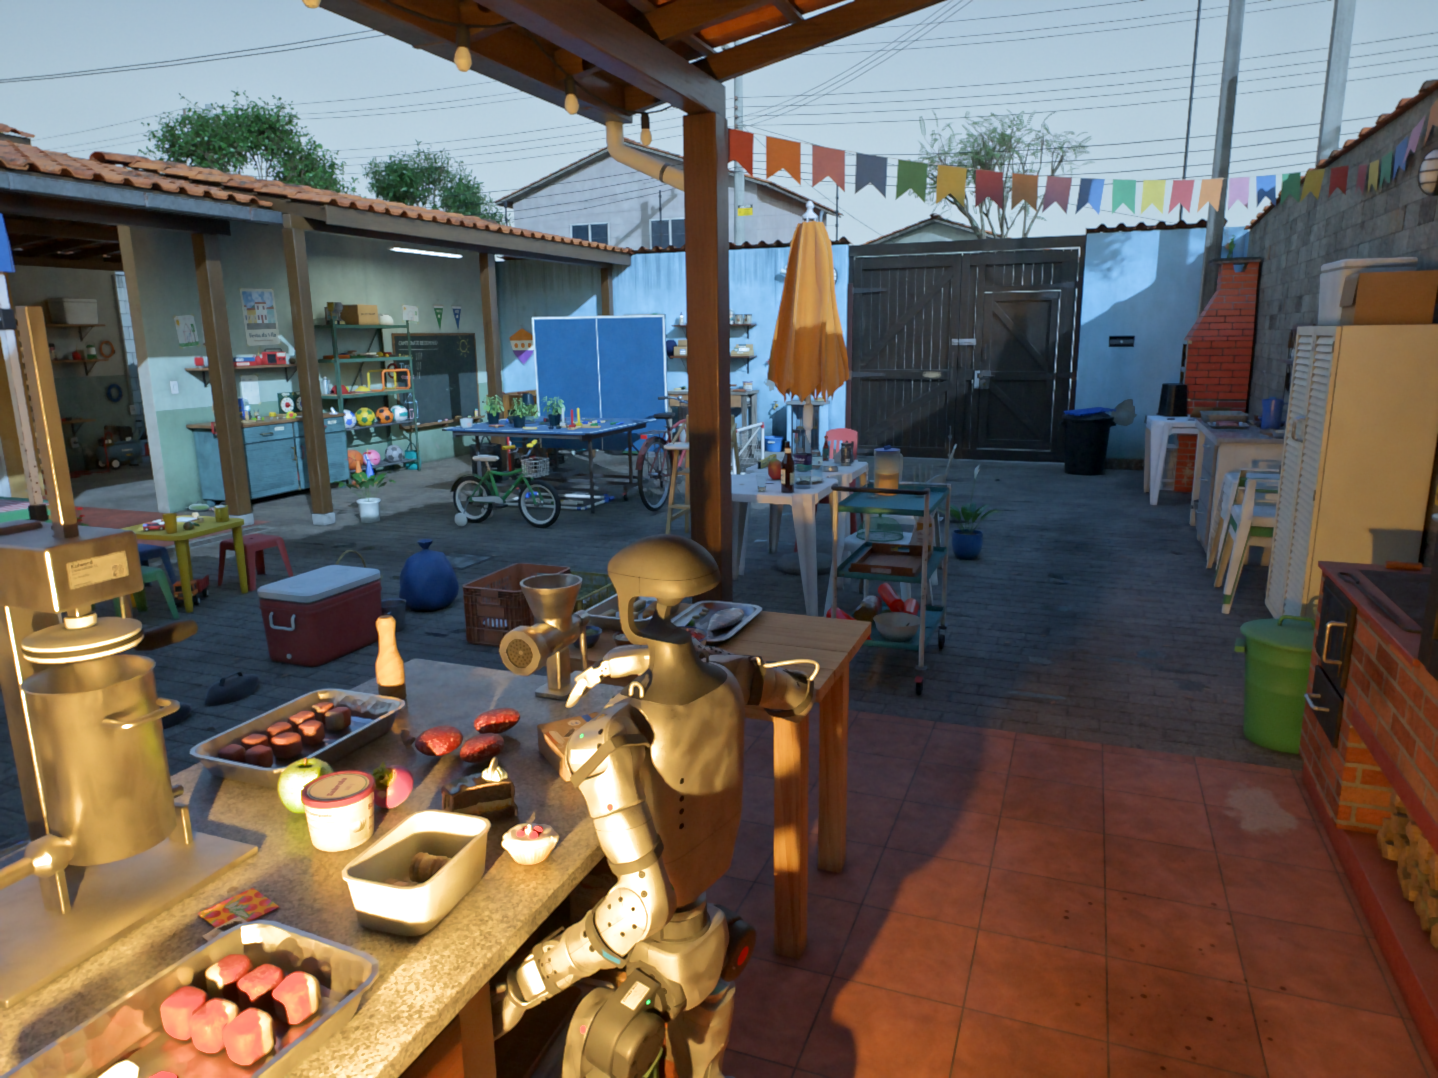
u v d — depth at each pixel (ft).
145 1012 3.036
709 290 12.084
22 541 3.521
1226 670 14.424
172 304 28.183
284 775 4.412
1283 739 11.575
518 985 3.869
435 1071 3.324
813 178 12.833
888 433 38.666
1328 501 13.698
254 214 24.308
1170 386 28.755
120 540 3.657
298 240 24.839
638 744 3.639
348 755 5.077
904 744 11.963
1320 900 8.606
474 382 42.197
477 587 15.828
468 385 41.805
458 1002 3.258
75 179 20.432
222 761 4.689
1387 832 8.601
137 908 3.676
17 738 3.830
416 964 3.378
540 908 3.736
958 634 16.293
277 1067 2.791
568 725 5.062
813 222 19.237
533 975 3.738
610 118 12.461
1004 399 36.603
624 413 31.536
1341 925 8.243
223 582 20.381
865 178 13.234
